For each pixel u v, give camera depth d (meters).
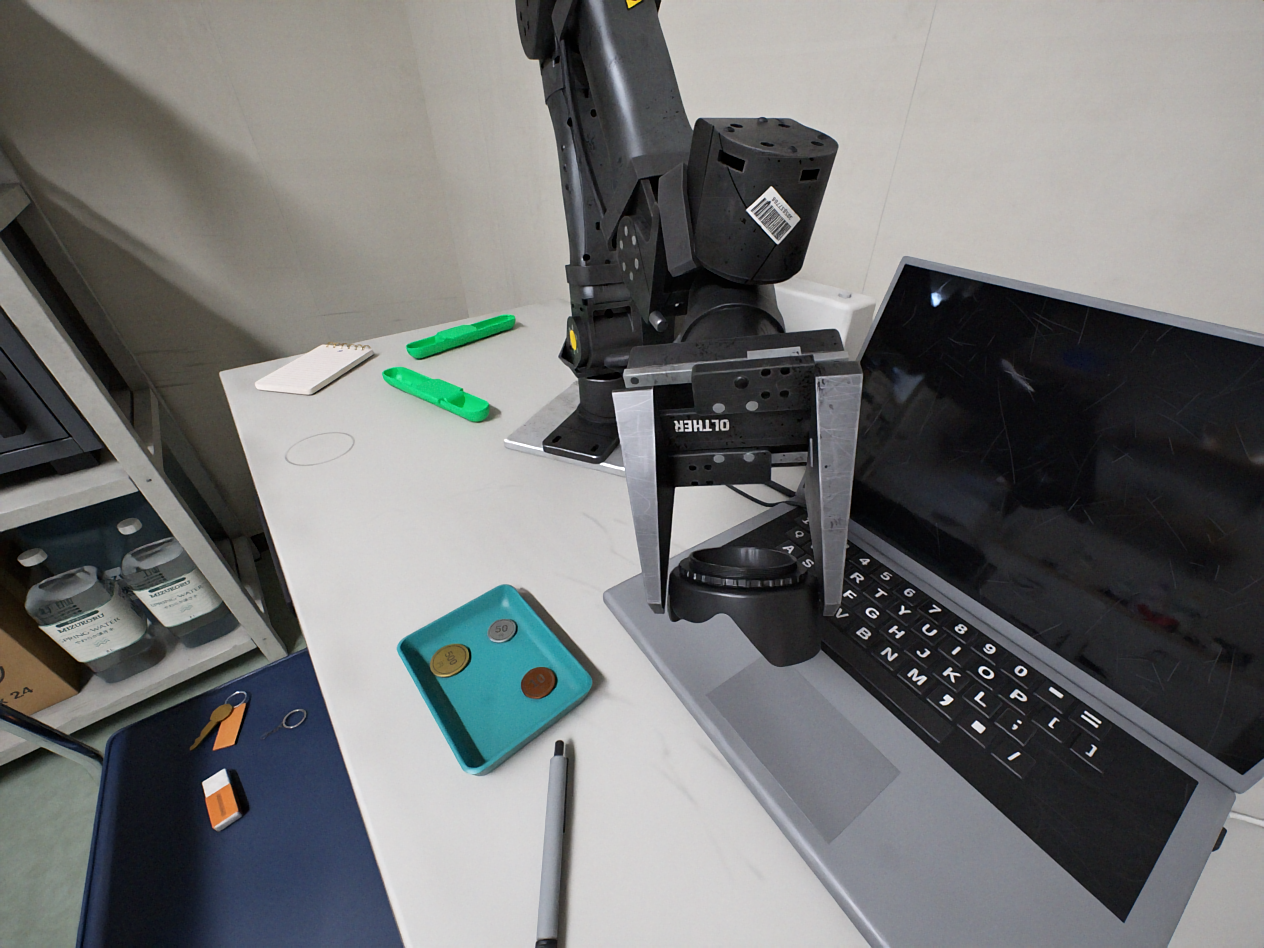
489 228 1.199
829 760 0.293
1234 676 0.278
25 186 0.888
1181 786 0.283
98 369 1.002
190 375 1.172
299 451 0.579
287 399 0.681
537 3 0.375
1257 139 0.322
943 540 0.391
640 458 0.223
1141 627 0.306
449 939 0.241
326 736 0.597
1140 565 0.304
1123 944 0.229
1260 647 0.270
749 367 0.214
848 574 0.409
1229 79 0.321
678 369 0.230
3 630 0.877
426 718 0.327
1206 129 0.336
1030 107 0.397
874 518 0.433
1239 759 0.278
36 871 0.846
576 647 0.372
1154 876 0.250
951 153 0.448
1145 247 0.378
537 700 0.335
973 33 0.407
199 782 0.554
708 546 0.436
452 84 1.080
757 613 0.200
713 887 0.258
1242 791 0.279
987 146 0.427
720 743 0.303
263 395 0.690
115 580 1.034
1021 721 0.311
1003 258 0.447
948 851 0.258
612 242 0.382
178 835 0.515
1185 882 0.248
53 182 0.921
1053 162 0.399
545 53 0.416
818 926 0.246
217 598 1.066
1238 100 0.322
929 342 0.389
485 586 0.418
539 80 0.851
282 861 0.498
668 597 0.235
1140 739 0.305
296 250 1.189
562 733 0.320
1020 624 0.355
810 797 0.277
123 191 0.979
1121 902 0.241
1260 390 0.264
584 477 0.543
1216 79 0.325
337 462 0.562
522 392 0.704
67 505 0.805
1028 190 0.417
